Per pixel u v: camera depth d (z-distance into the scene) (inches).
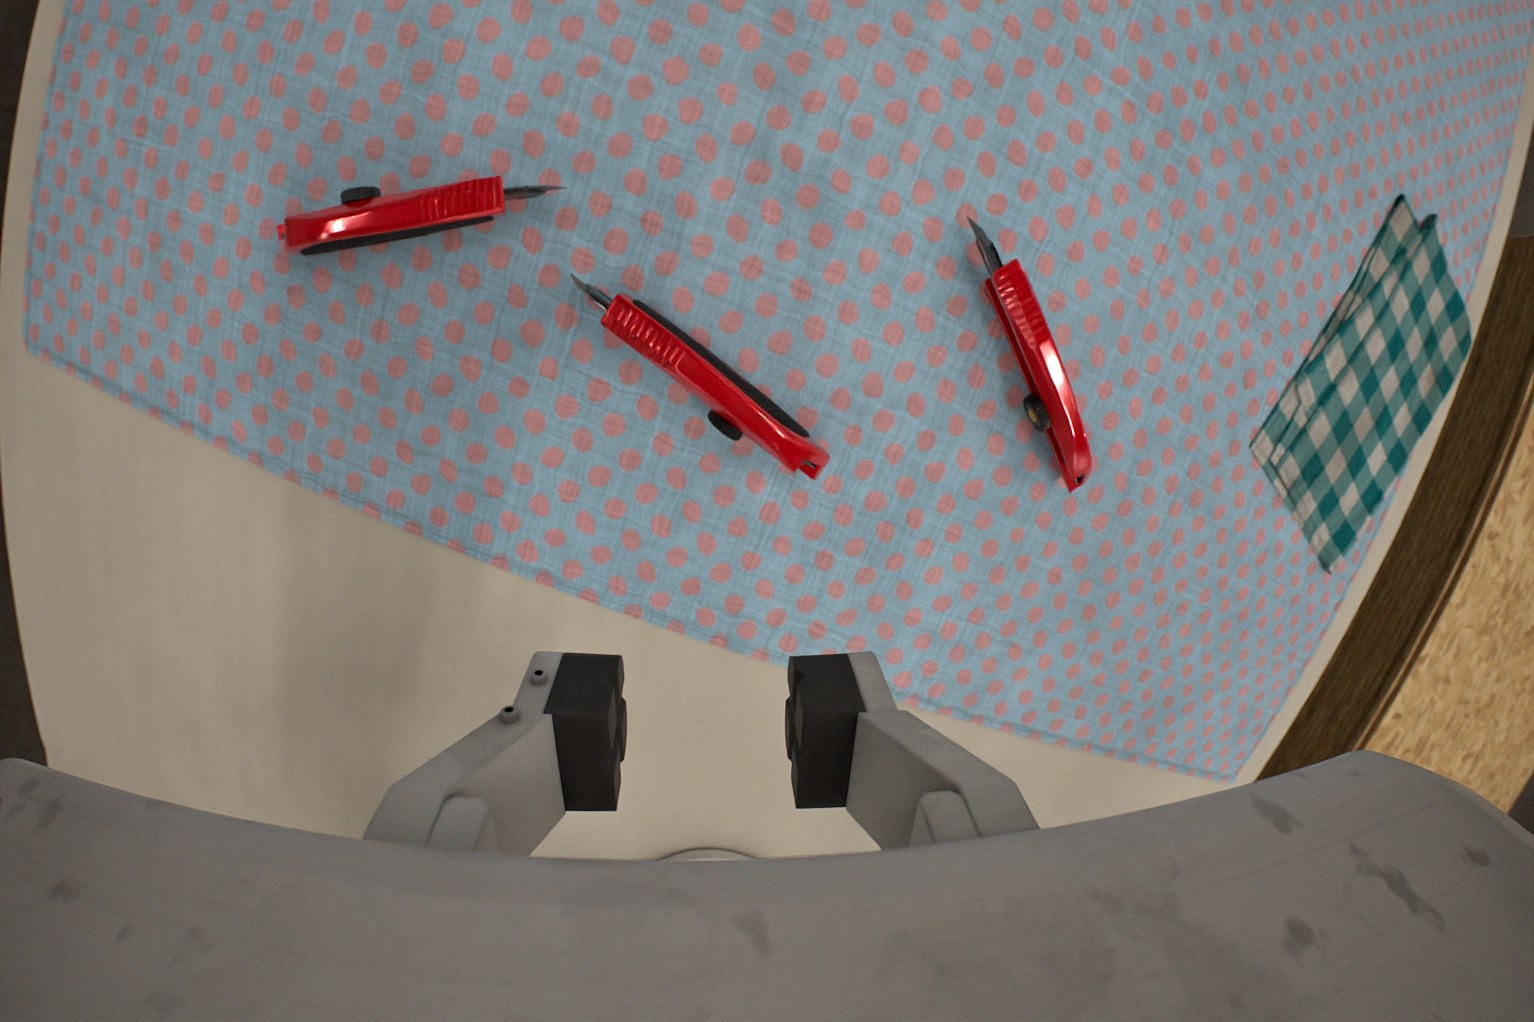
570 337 13.14
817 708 3.47
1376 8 12.09
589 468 14.06
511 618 15.04
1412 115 13.17
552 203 12.25
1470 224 14.47
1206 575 17.03
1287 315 14.75
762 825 17.98
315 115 10.94
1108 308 14.19
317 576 14.14
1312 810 2.14
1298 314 14.78
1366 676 29.94
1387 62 12.63
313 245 10.65
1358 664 30.79
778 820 17.97
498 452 13.71
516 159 11.87
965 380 14.37
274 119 10.79
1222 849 2.03
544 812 3.26
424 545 14.22
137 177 10.52
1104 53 12.25
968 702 17.29
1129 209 13.48
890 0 11.65
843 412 14.30
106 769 15.32
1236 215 13.75
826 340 13.72
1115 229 13.61
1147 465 15.61
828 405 14.20
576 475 14.08
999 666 17.02
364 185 11.58
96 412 12.00
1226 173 13.36
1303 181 13.58
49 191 10.04
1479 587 26.42
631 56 11.53
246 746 15.49
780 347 13.69
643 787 17.07
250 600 14.12
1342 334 14.98
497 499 14.04
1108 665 17.56
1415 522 29.30
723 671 16.12
